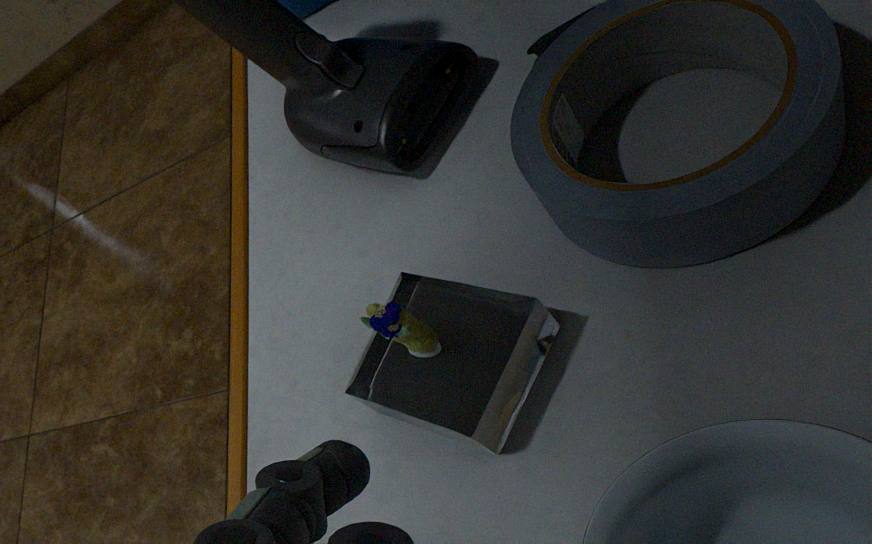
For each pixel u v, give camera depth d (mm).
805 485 199
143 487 1533
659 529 226
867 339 223
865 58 239
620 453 274
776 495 213
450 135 369
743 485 213
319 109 395
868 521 189
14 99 2383
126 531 1534
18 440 1917
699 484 213
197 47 1813
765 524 222
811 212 244
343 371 380
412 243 370
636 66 291
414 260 366
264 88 483
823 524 208
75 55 2174
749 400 246
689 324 267
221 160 1631
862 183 233
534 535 290
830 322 233
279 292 427
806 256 243
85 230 1957
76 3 1997
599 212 263
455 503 318
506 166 341
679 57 283
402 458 343
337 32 447
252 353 430
